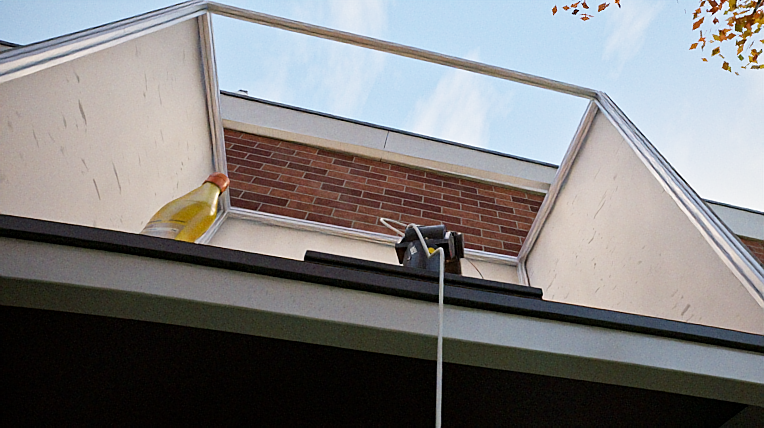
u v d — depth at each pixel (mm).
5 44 2365
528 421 608
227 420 612
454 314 440
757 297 612
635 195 1041
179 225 525
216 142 1419
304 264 438
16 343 499
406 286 446
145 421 613
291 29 1190
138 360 521
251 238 1556
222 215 1563
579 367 441
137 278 390
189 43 1175
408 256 539
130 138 1007
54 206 825
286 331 409
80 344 501
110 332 487
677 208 872
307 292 420
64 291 375
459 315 441
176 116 1180
